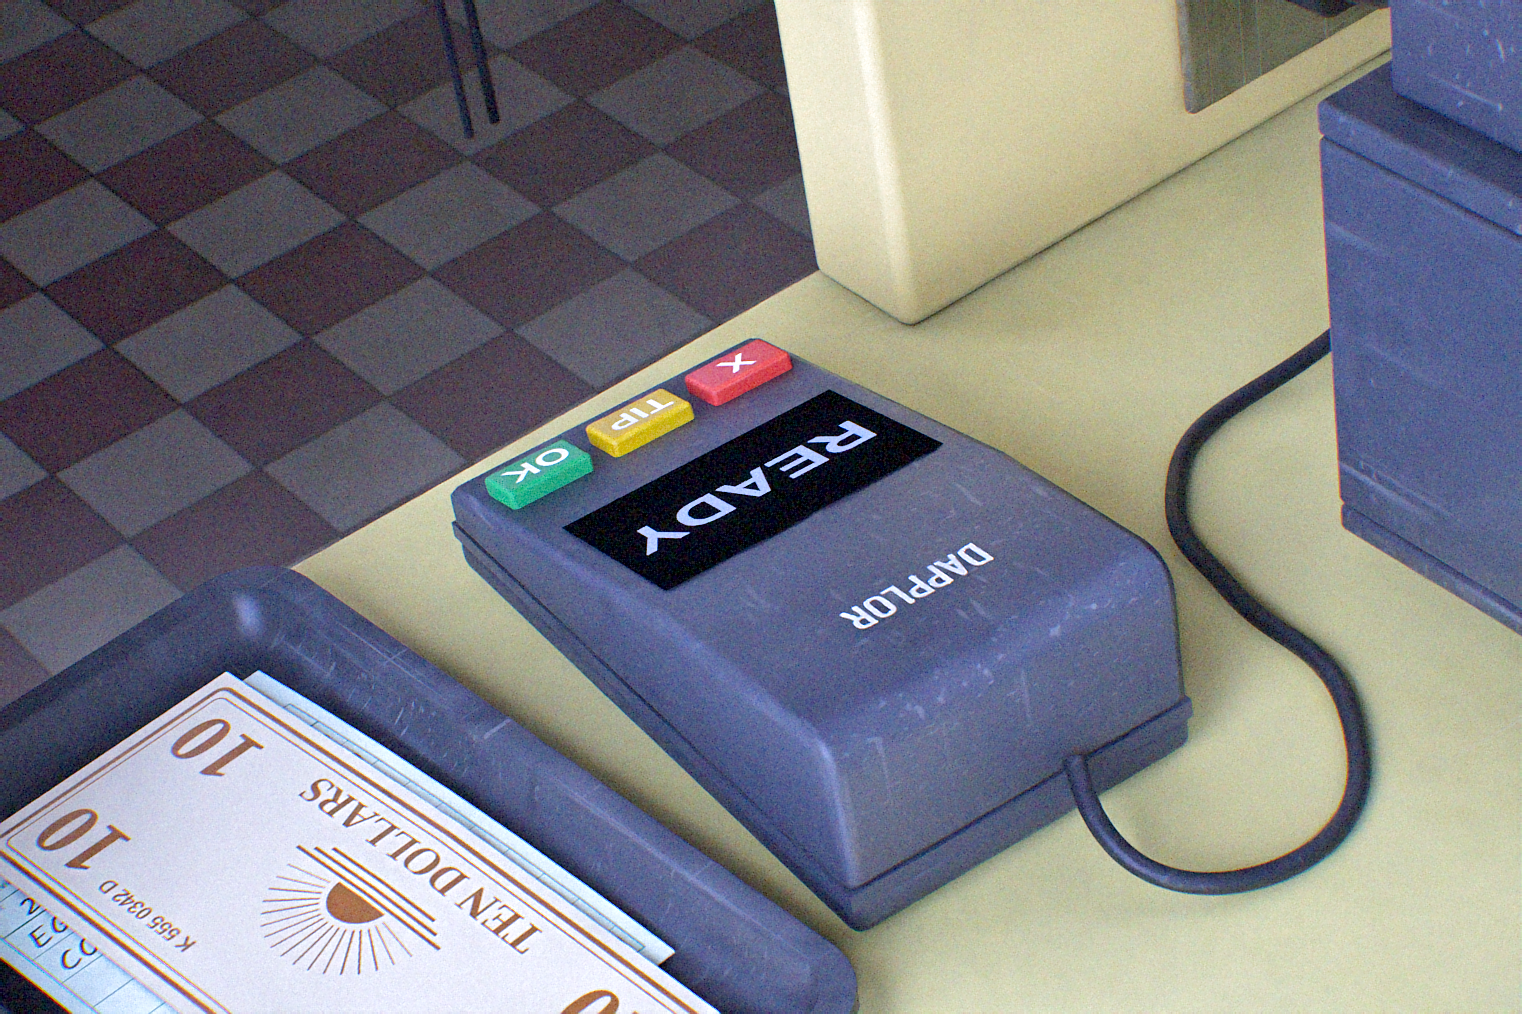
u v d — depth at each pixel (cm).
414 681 74.9
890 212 82.2
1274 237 85.0
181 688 77.4
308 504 235.9
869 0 78.8
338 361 247.9
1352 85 69.2
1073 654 68.4
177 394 247.6
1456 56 66.5
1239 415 80.0
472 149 266.3
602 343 245.1
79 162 272.7
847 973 66.7
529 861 71.2
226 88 278.0
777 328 85.0
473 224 258.6
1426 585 74.8
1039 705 68.5
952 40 80.8
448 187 262.8
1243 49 86.1
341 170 266.6
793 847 69.5
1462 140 67.2
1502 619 72.1
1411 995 66.2
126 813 74.0
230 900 71.4
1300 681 73.1
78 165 272.4
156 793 74.3
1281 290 83.4
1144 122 85.8
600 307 248.4
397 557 80.4
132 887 72.2
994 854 69.9
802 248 250.4
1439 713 71.8
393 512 81.7
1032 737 68.8
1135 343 82.6
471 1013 68.3
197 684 77.5
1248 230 85.4
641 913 70.1
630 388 84.0
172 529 235.9
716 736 70.4
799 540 71.7
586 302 249.1
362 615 79.0
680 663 70.2
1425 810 69.8
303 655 77.4
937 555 70.2
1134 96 85.2
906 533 71.0
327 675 76.8
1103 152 85.3
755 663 68.5
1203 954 67.7
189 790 74.2
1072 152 84.7
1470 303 68.0
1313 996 66.5
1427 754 71.0
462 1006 68.4
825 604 69.6
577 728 75.2
